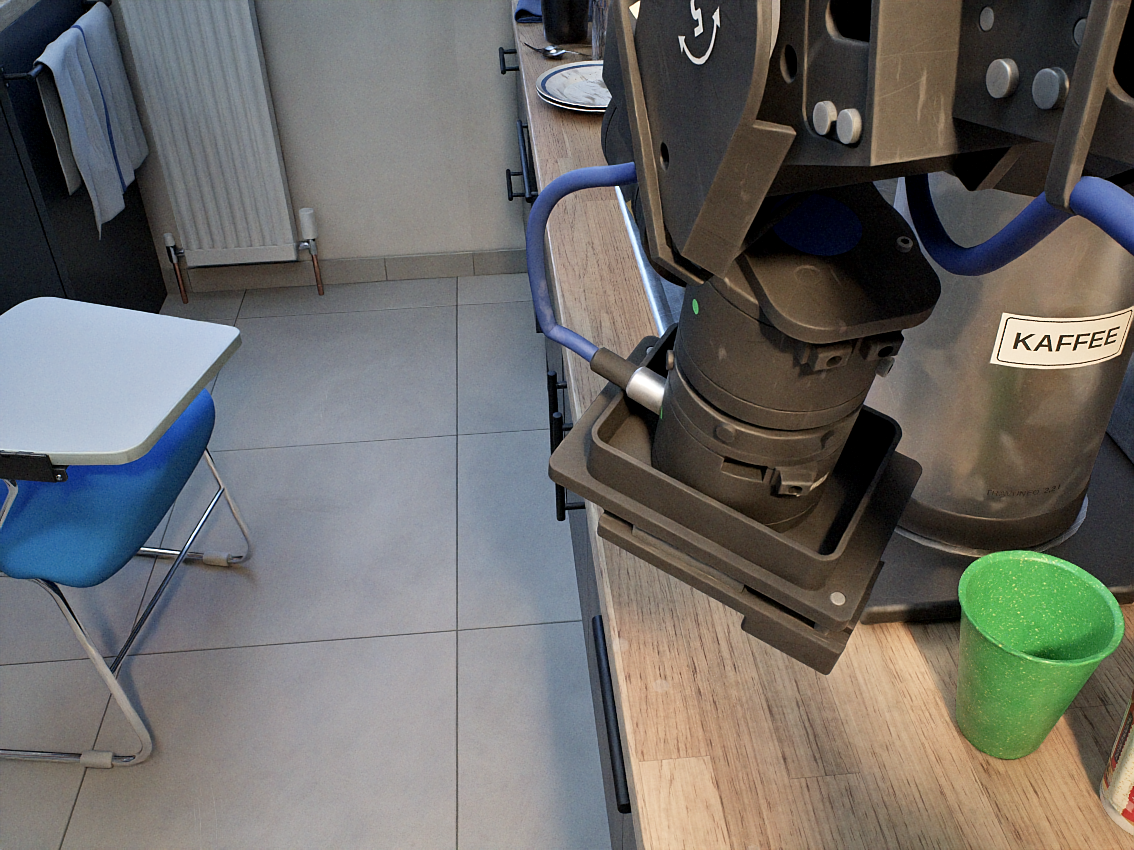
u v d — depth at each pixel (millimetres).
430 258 2977
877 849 565
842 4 184
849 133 178
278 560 2079
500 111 2754
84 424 1324
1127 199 136
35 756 1692
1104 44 136
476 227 2941
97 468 1558
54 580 1435
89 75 2299
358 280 2998
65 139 2210
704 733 629
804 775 604
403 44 2632
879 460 348
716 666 671
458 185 2864
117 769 1690
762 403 276
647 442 348
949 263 207
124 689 1823
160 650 1894
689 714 641
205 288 2971
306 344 2737
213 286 2970
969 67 170
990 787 595
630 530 346
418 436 2402
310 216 2796
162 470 1606
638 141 242
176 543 2125
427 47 2641
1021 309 611
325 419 2463
